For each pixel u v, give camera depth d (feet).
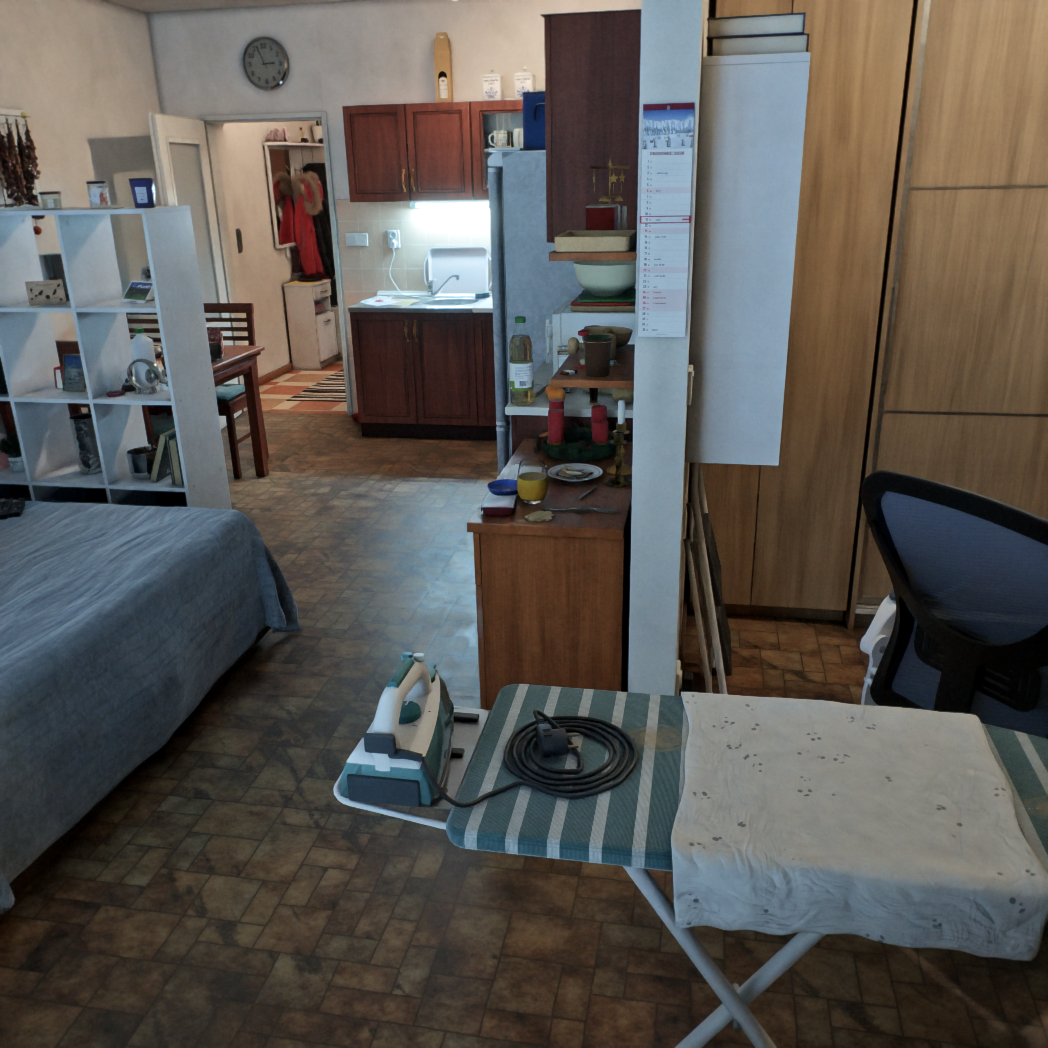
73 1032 6.379
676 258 6.762
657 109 6.448
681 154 6.518
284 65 19.613
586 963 6.835
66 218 12.074
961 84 9.464
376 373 19.809
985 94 9.457
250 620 10.935
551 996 6.570
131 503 13.644
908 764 4.058
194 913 7.381
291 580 13.355
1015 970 6.692
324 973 6.801
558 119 9.166
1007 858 3.501
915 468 10.883
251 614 10.973
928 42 9.390
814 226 10.068
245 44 19.745
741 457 7.776
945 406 10.581
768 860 3.503
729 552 11.536
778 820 3.732
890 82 9.470
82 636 8.201
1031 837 3.616
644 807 3.835
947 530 6.304
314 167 27.470
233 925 7.254
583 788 3.937
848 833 3.651
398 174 19.115
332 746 9.481
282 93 19.957
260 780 8.977
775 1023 6.325
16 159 16.010
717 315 7.413
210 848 8.088
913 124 9.657
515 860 7.866
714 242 7.226
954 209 9.870
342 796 4.016
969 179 9.747
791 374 10.653
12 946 7.105
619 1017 6.396
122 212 11.737
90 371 12.687
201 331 13.122
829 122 9.695
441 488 17.048
